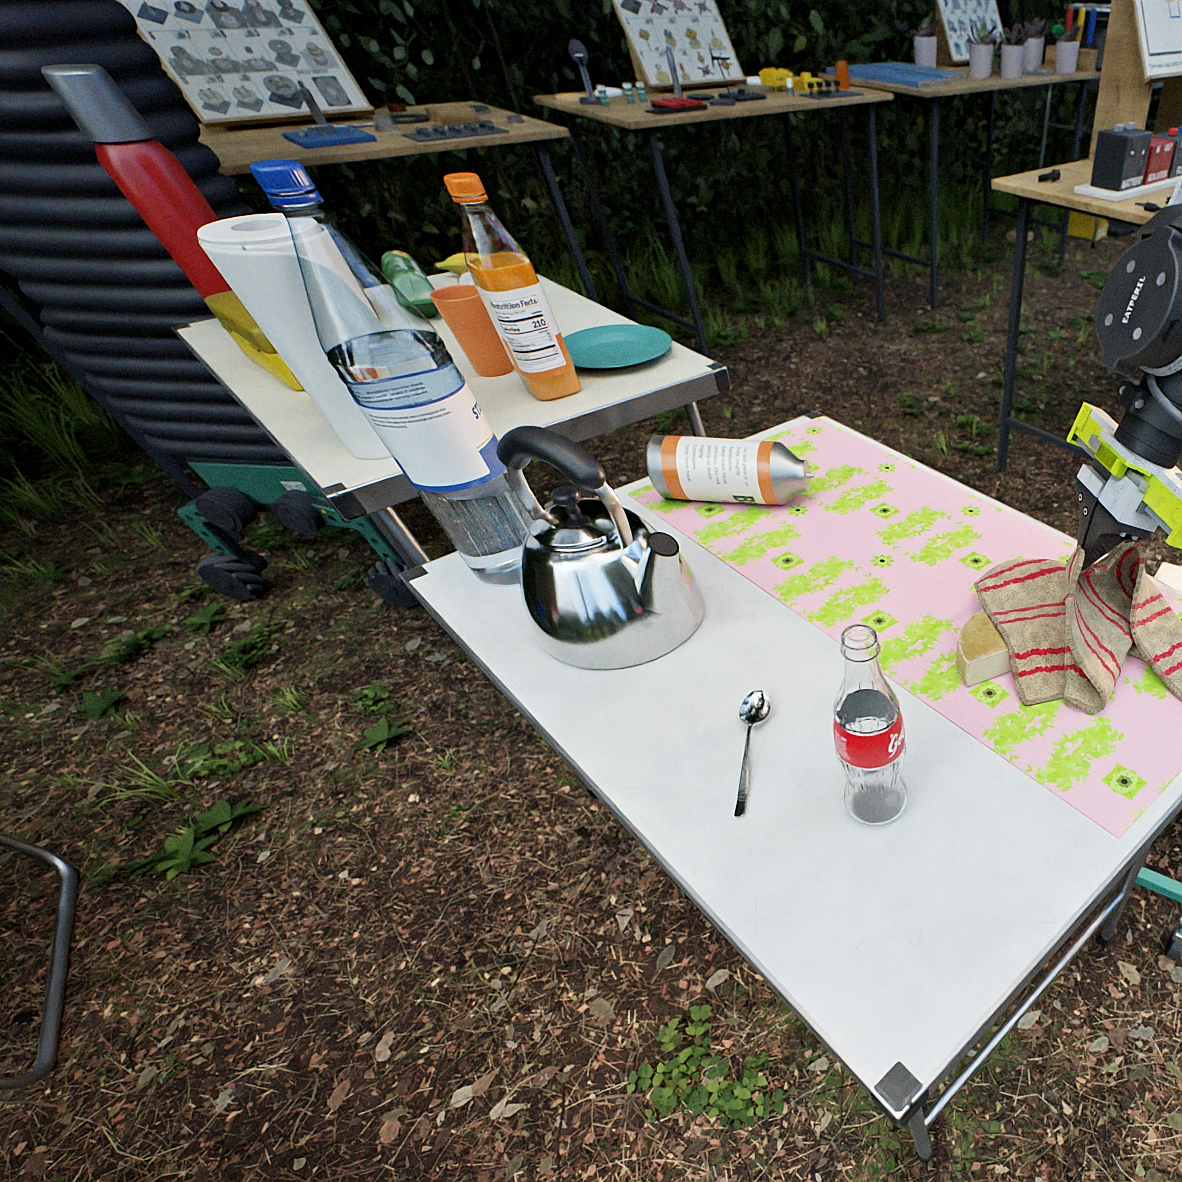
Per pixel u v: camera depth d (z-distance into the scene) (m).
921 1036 0.405
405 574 0.680
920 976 0.429
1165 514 0.468
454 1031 1.072
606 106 2.174
